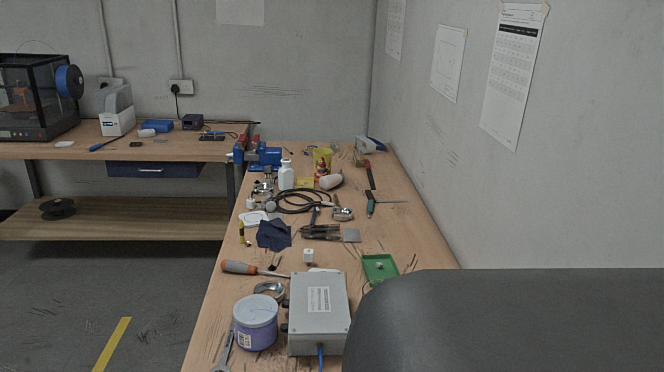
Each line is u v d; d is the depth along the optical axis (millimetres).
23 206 2906
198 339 945
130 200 3049
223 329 976
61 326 2210
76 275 2604
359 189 1715
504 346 79
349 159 2027
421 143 1672
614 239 636
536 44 851
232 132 2671
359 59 2850
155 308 2362
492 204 1045
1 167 2991
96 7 2625
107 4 2622
